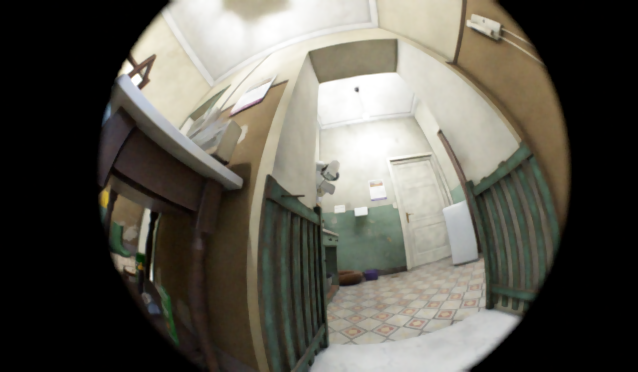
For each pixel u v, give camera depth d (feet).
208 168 0.956
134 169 0.353
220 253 1.083
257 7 3.545
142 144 0.418
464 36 1.239
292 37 5.655
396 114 11.146
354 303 3.220
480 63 1.260
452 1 0.831
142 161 0.426
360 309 2.758
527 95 0.581
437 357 0.495
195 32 3.203
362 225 7.964
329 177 3.719
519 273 0.540
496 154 1.326
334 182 9.704
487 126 1.411
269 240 0.987
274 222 1.306
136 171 0.371
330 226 8.337
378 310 2.532
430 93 2.905
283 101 2.130
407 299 2.772
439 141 7.968
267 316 0.641
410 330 1.368
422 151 9.314
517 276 0.549
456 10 0.937
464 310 1.211
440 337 0.864
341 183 9.557
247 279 0.927
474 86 1.494
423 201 8.033
